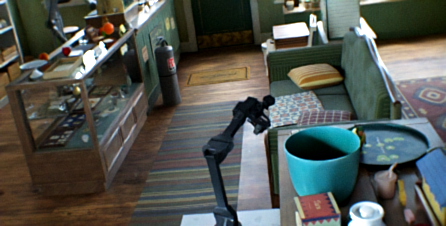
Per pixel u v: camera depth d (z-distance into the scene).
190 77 6.371
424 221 1.859
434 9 6.569
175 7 7.335
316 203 1.827
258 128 2.280
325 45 4.425
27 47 7.718
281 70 4.484
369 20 6.698
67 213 3.765
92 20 5.195
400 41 6.576
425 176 1.864
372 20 6.700
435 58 5.789
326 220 1.763
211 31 7.438
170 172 4.125
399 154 2.326
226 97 5.558
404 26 6.683
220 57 7.047
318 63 4.429
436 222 1.781
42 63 3.859
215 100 5.520
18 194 4.147
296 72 4.191
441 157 1.884
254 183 3.791
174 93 5.523
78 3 7.434
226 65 6.659
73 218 3.689
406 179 2.134
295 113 3.720
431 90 4.940
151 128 5.043
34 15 7.581
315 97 3.935
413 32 6.692
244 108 2.133
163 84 5.482
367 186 2.126
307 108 3.765
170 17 6.725
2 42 6.786
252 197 3.617
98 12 5.200
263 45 6.396
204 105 5.413
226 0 7.247
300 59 4.413
